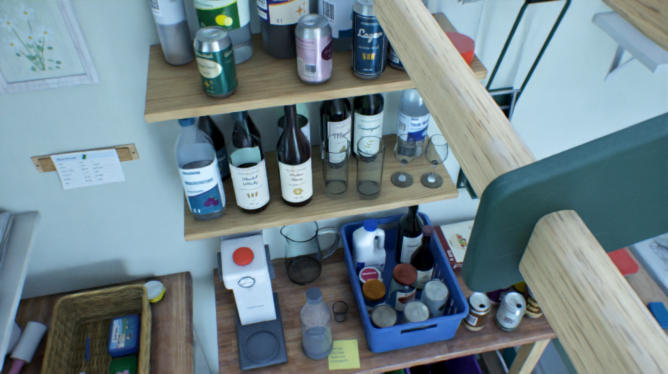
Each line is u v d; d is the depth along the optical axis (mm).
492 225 163
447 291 1462
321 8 1028
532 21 1252
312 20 927
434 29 248
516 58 1320
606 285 145
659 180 164
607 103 1497
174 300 1574
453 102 219
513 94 1344
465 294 1583
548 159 155
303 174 1153
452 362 2259
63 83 1103
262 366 1420
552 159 155
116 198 1383
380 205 1226
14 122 1169
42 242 1442
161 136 1273
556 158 155
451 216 1722
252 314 1473
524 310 1424
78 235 1450
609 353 140
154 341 1478
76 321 1499
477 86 214
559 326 163
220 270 1158
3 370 1426
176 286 1609
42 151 1237
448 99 223
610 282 146
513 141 189
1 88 1084
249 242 1198
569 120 1515
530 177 153
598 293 144
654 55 1130
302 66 957
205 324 1881
